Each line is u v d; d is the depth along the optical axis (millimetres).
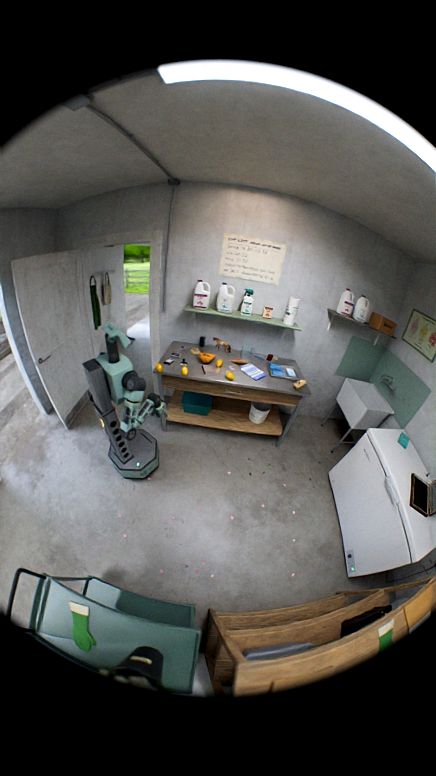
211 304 1909
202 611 693
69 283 1539
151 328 2104
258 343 2122
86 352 2186
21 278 872
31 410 1924
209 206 1309
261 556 1140
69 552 822
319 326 1914
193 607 638
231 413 2313
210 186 1177
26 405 1961
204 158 720
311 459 2059
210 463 1923
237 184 1147
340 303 1616
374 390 1991
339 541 1179
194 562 1065
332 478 1739
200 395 2270
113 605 510
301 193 1039
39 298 1171
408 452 1119
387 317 1682
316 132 261
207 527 1350
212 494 1631
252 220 1365
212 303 1902
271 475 1862
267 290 1766
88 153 400
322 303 1759
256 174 893
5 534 579
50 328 1431
